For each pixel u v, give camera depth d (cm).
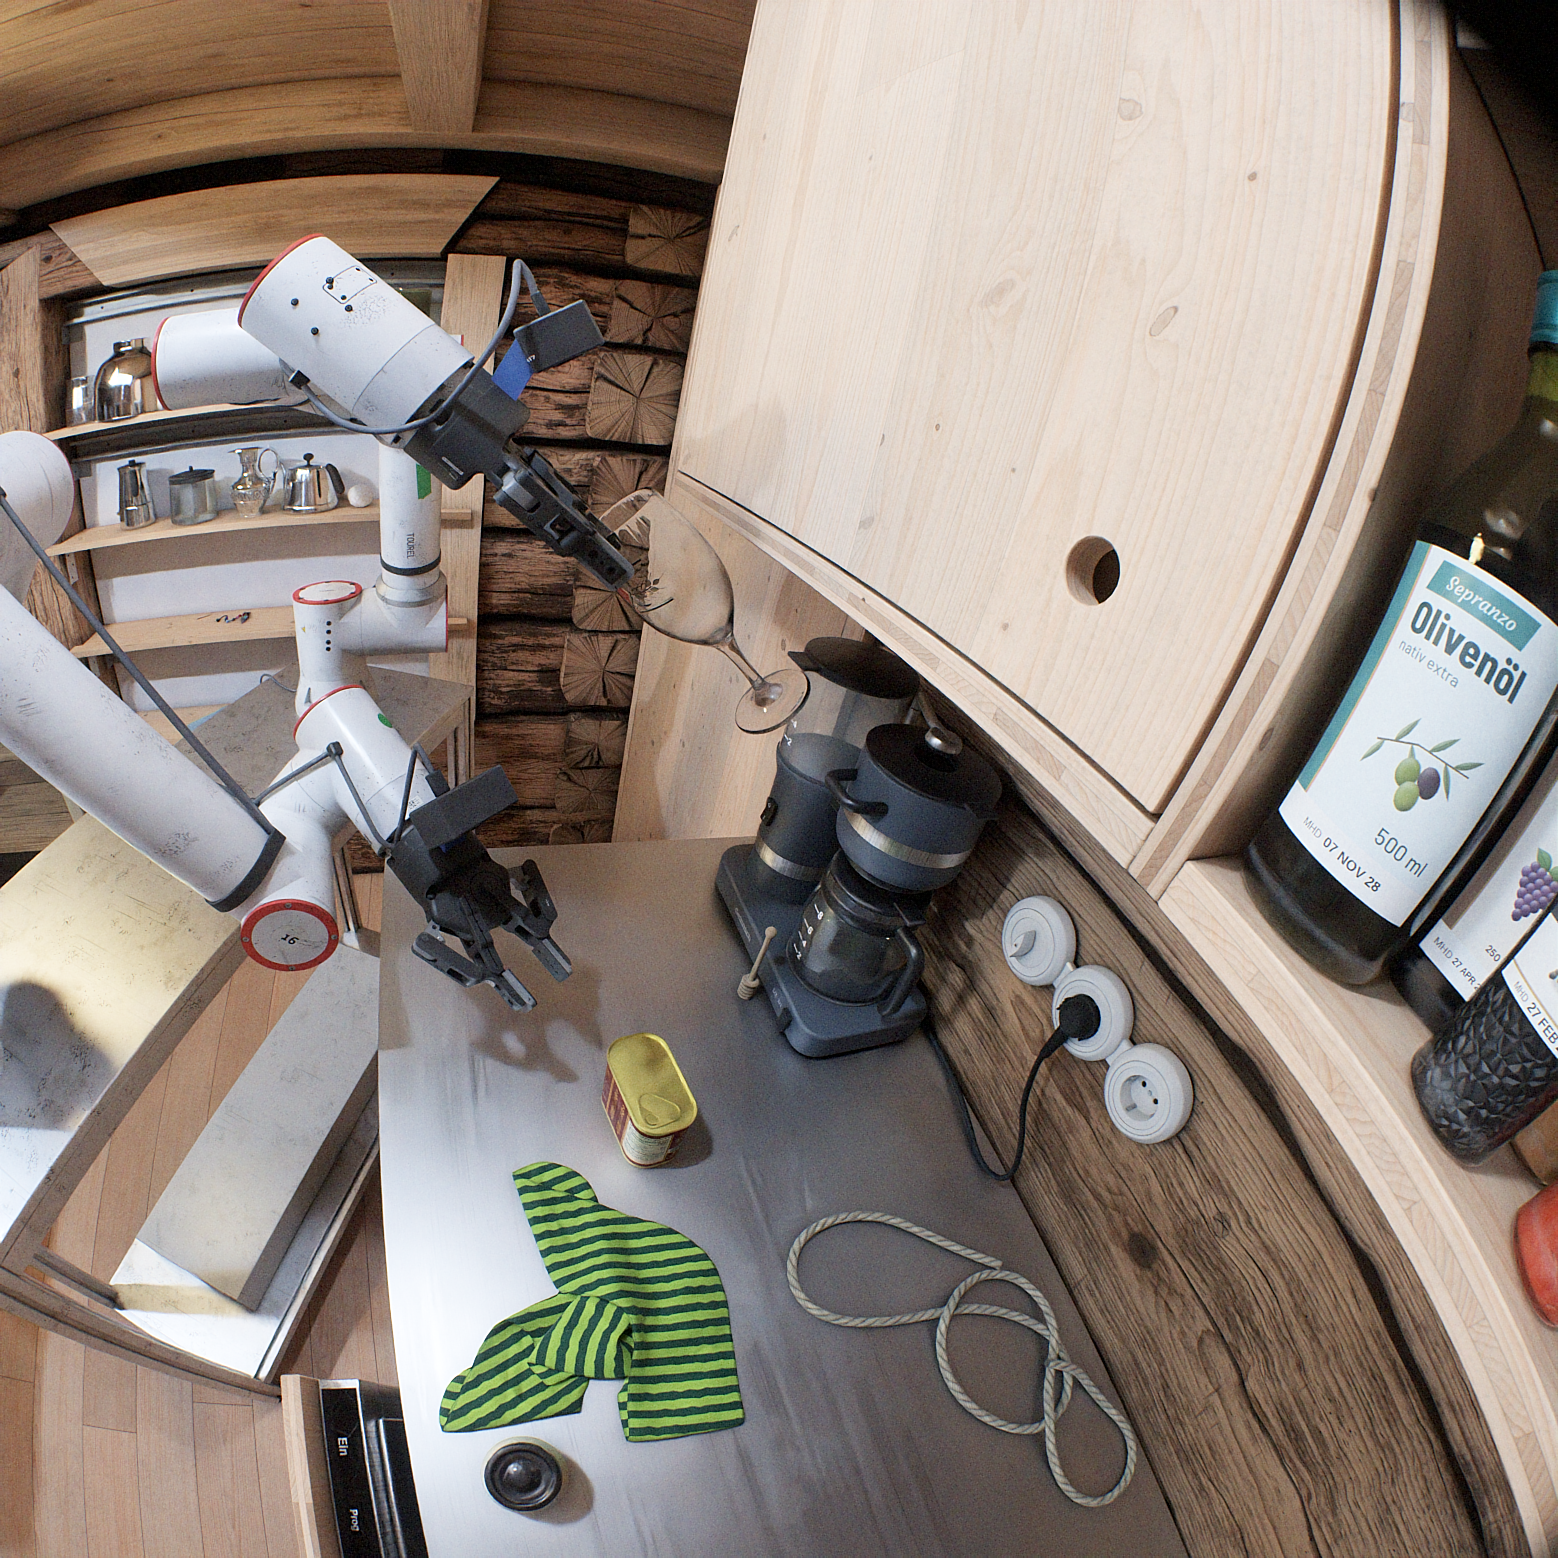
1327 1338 23.4
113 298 89.0
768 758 108.6
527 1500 28.3
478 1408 37.5
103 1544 51.4
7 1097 44.6
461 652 167.5
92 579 132.2
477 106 74.4
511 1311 45.3
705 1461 37.2
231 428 122.6
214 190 74.5
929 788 53.4
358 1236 121.5
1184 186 10.2
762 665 108.2
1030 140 14.8
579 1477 35.3
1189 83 7.4
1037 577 22.2
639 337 124.7
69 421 98.8
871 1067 69.7
